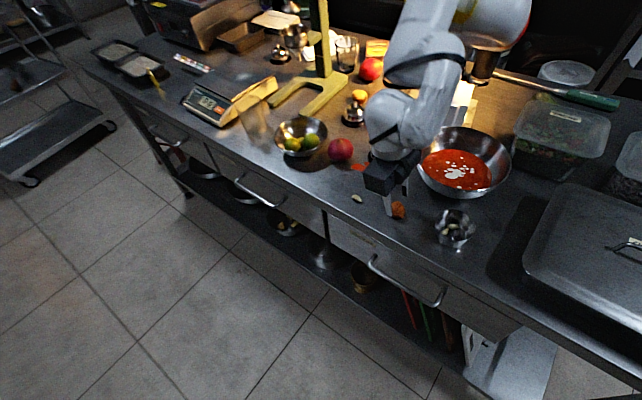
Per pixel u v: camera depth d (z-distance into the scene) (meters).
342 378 1.297
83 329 1.524
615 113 0.853
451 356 1.115
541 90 0.944
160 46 1.357
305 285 1.562
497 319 0.628
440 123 0.465
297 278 1.589
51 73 2.100
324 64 1.002
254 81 0.985
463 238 0.659
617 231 0.565
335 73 1.060
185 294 1.587
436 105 0.440
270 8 2.797
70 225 1.935
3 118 2.735
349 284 1.314
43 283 1.700
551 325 0.543
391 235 0.681
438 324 1.126
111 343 1.470
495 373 1.072
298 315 1.473
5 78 2.098
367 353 1.347
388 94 0.477
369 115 0.488
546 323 0.546
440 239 0.646
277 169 0.834
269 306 1.512
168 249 1.763
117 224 1.907
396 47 0.466
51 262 1.779
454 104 0.802
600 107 0.861
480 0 0.489
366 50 1.121
